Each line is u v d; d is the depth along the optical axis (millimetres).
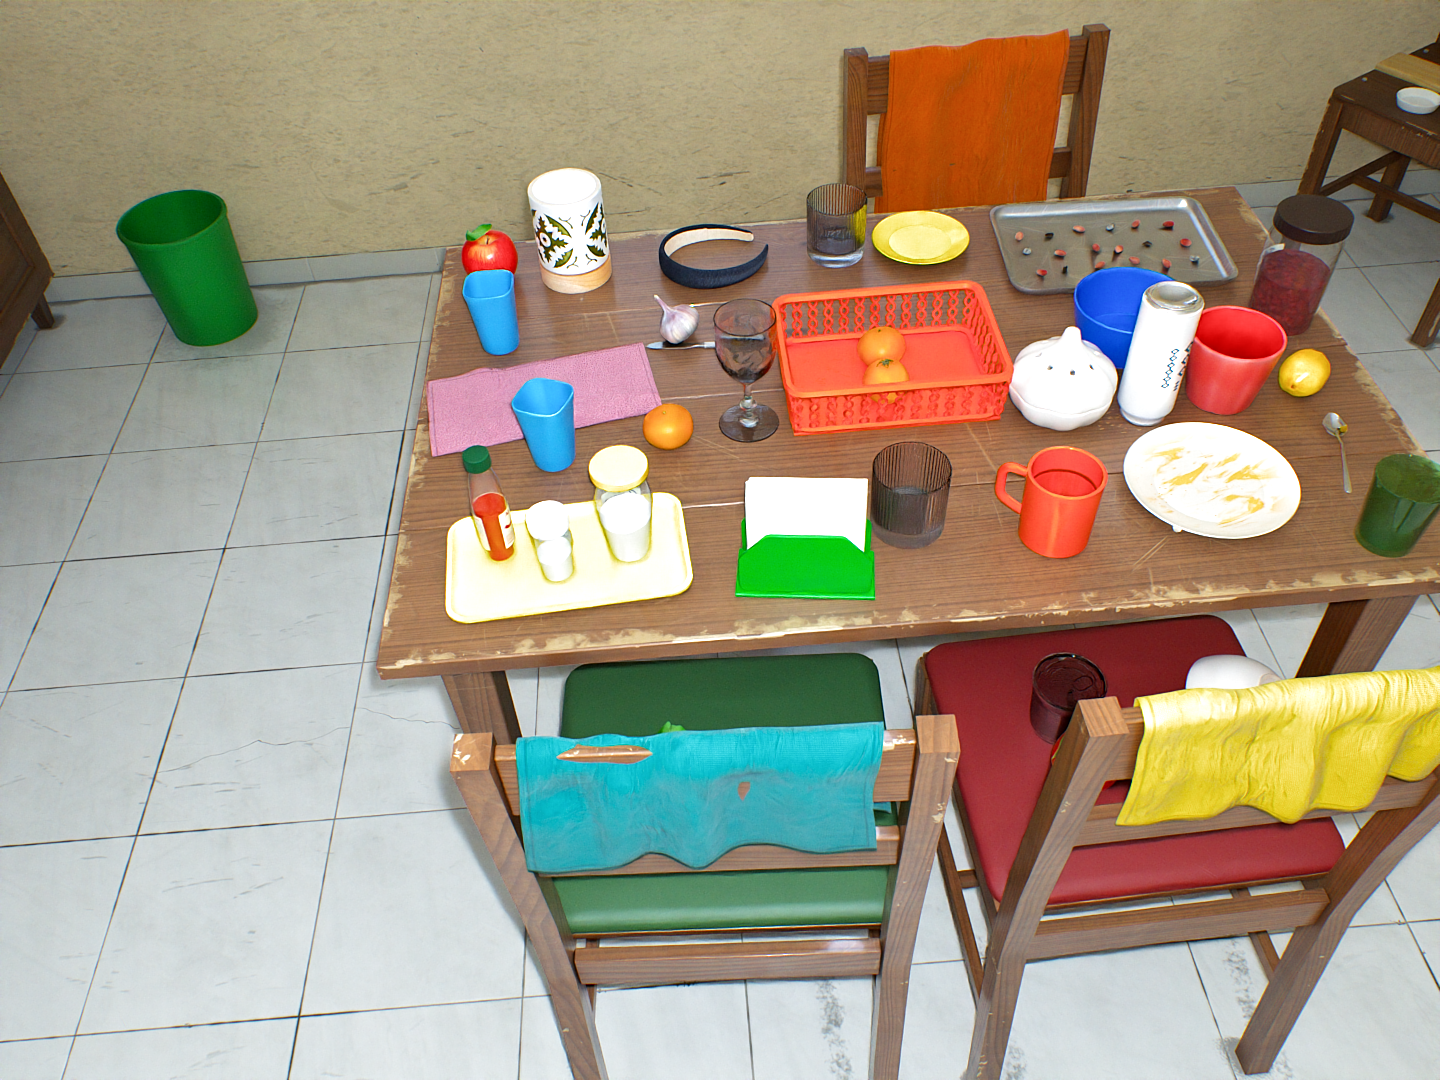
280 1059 1698
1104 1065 1637
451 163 2880
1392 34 2801
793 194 3002
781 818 1032
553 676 2151
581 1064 1486
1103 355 1401
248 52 2655
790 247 1733
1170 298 1331
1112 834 1135
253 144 2812
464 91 2753
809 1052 1669
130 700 2161
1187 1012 1682
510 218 2998
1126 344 1436
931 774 979
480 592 1289
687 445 1444
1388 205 3005
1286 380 1428
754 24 2685
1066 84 1893
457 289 1700
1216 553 1281
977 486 1370
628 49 2707
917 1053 1661
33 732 2121
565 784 997
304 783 2019
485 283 1562
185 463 2609
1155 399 1386
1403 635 2122
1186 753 1008
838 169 2960
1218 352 1462
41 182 2846
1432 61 2657
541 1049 1690
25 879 1918
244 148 2818
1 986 1794
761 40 2712
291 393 2762
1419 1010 1668
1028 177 1988
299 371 2819
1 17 2566
